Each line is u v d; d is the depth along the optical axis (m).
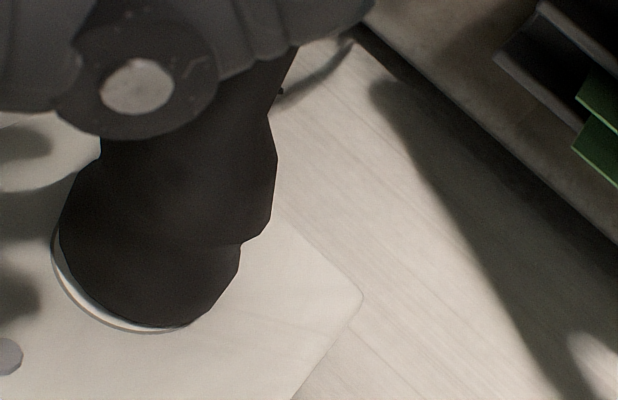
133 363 0.116
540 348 0.258
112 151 0.104
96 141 0.145
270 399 0.126
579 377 0.259
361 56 0.339
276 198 0.236
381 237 0.252
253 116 0.099
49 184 0.132
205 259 0.111
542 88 0.256
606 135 0.251
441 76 0.326
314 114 0.283
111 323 0.119
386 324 0.223
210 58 0.053
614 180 0.237
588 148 0.241
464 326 0.243
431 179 0.297
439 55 0.322
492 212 0.306
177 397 0.116
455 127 0.342
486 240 0.288
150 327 0.122
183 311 0.119
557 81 0.266
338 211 0.249
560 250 0.315
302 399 0.187
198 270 0.113
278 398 0.127
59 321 0.114
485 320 0.252
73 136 0.143
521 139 0.320
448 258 0.265
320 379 0.194
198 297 0.117
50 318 0.114
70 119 0.054
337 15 0.055
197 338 0.126
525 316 0.267
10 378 0.104
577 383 0.256
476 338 0.242
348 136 0.285
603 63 0.241
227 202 0.102
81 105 0.053
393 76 0.343
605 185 0.309
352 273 0.231
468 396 0.221
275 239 0.154
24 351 0.108
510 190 0.328
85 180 0.117
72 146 0.141
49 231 0.125
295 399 0.186
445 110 0.348
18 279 0.115
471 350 0.237
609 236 0.319
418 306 0.237
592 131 0.249
